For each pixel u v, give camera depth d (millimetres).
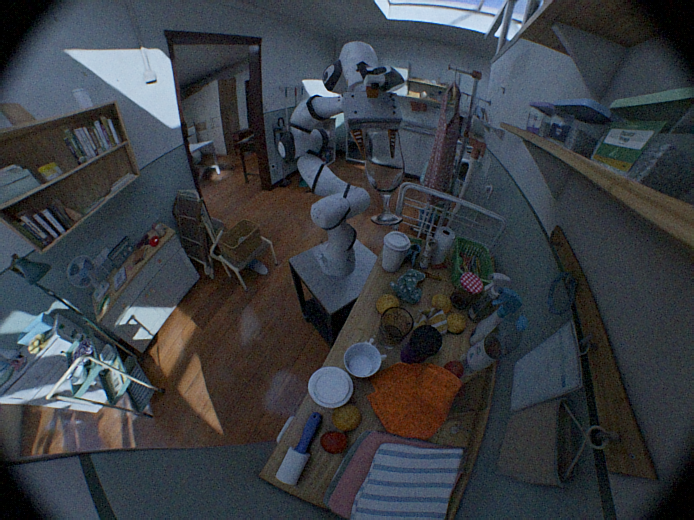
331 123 3179
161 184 1233
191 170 1497
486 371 493
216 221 1838
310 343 1392
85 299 659
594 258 186
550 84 256
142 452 111
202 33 641
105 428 490
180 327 1340
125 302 864
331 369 401
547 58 226
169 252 1244
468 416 408
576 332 198
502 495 135
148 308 1108
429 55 1895
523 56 362
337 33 1871
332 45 2181
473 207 682
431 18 1021
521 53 370
